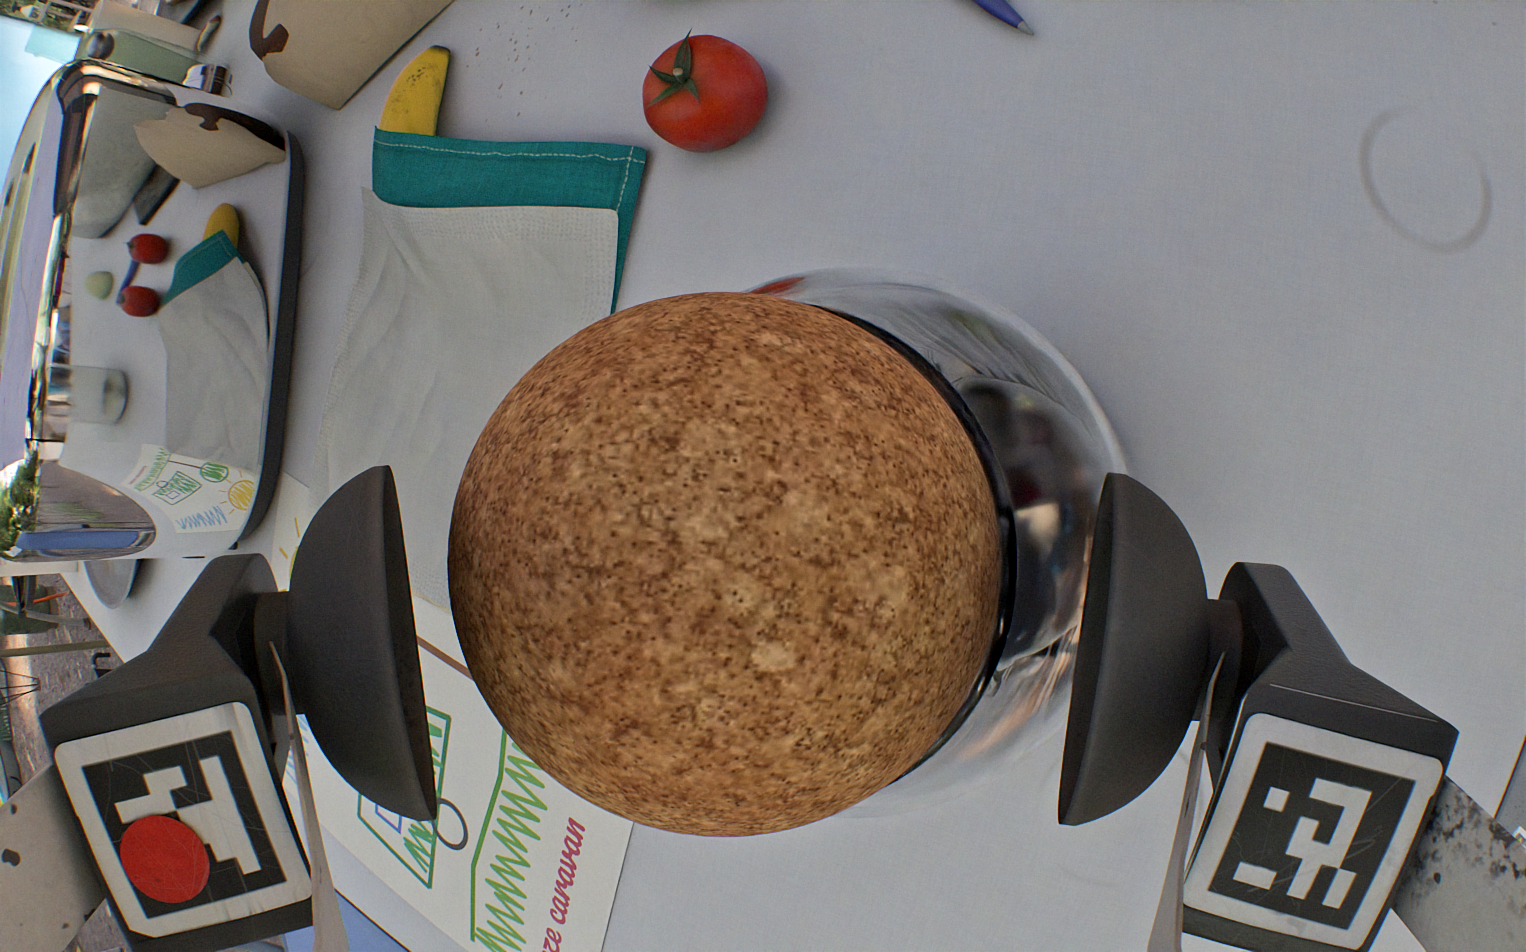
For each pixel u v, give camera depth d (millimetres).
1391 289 206
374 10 379
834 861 286
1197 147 235
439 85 378
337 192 430
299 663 69
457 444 367
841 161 291
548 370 88
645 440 75
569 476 76
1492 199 185
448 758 373
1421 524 201
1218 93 230
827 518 74
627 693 73
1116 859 241
